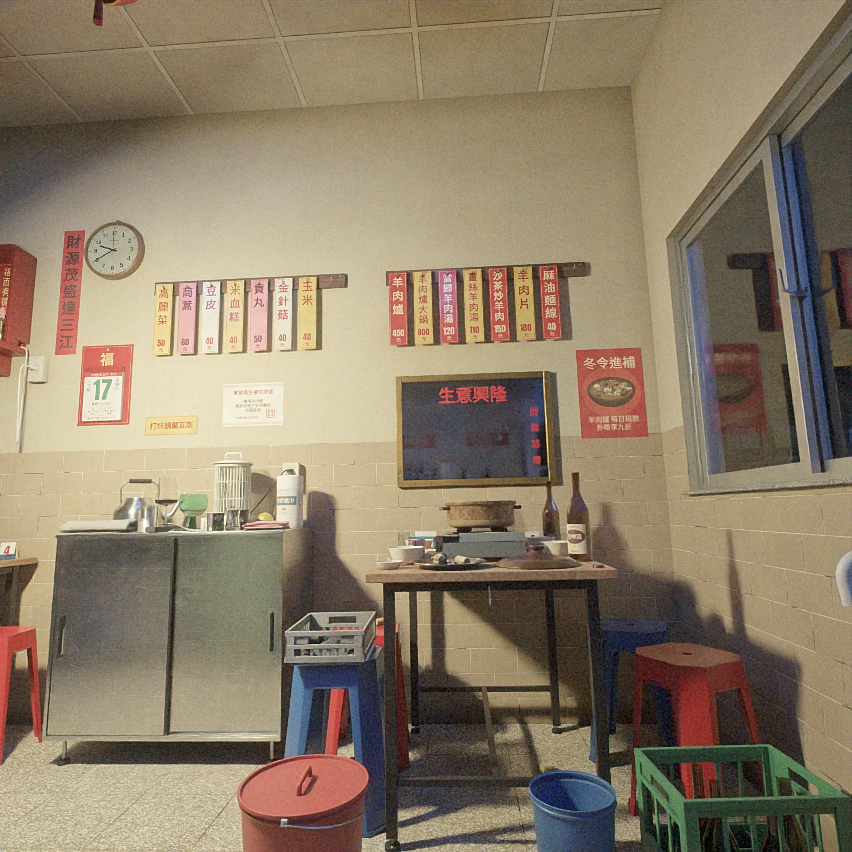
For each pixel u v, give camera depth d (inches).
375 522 100.64
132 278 110.88
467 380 103.03
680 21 86.25
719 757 54.61
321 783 51.59
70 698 82.14
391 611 63.06
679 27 86.68
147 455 105.22
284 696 81.71
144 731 80.78
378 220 109.47
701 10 79.11
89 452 106.02
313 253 109.27
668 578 96.12
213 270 110.08
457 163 110.25
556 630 95.97
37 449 106.73
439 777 60.75
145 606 83.49
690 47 83.03
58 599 84.46
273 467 103.37
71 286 111.41
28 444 106.99
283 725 80.84
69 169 115.48
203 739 79.96
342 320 106.82
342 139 112.62
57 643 83.47
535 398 101.77
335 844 46.86
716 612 80.55
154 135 115.45
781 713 64.77
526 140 110.08
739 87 69.54
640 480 98.89
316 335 106.69
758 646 69.35
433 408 102.66
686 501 89.90
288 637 65.94
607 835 49.51
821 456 61.05
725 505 76.76
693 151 83.16
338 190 110.97
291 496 93.96
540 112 110.80
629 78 108.71
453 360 104.27
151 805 70.19
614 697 89.16
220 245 110.80
